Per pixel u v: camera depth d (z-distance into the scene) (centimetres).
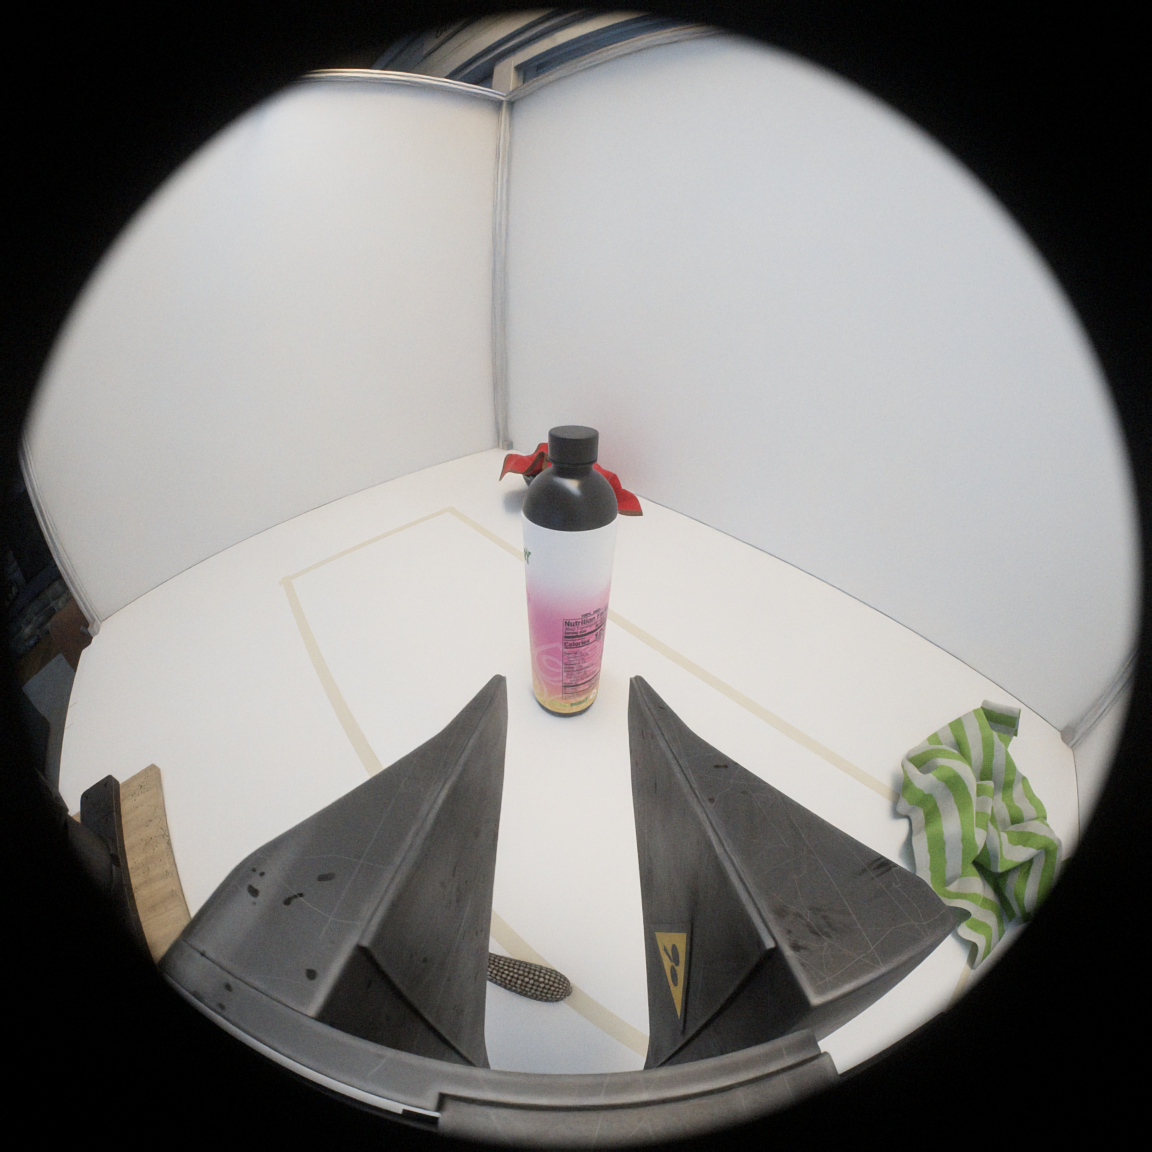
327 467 56.3
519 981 12.1
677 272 39.3
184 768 19.1
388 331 52.0
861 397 31.8
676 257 38.1
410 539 49.4
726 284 36.1
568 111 30.4
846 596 42.2
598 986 13.1
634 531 52.6
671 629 37.2
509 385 72.7
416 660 32.7
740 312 37.0
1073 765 13.8
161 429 30.8
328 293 41.0
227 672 28.4
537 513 18.9
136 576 34.3
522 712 29.1
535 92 29.5
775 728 27.6
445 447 72.5
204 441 37.5
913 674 31.0
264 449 46.2
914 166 10.7
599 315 51.0
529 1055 9.1
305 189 26.7
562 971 13.9
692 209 32.5
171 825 14.6
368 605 38.3
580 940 15.6
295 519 54.6
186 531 40.2
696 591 42.2
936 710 26.7
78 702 17.9
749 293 34.8
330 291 41.0
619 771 25.2
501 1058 8.7
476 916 5.0
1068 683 17.8
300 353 43.2
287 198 25.8
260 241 27.6
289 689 28.3
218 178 14.8
